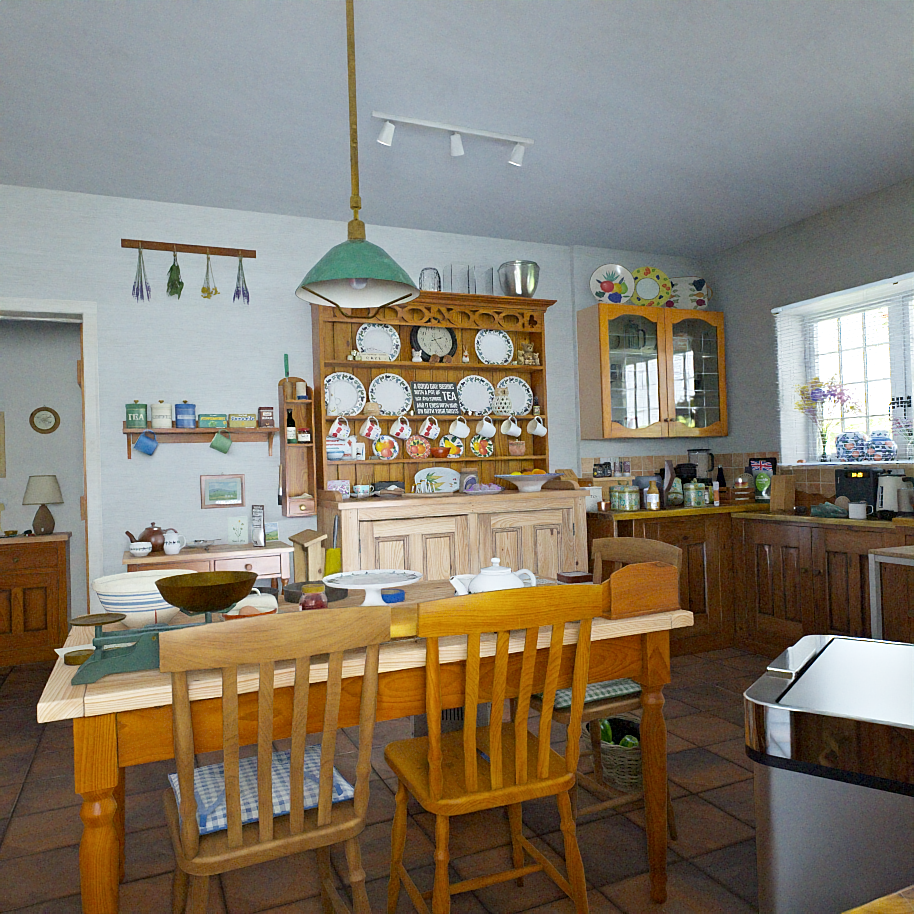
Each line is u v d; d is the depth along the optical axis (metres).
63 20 2.288
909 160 3.591
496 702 1.561
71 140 3.099
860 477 3.912
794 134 3.260
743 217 4.372
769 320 4.692
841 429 4.529
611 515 4.067
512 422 4.370
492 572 1.772
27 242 3.573
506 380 4.573
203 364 3.889
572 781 1.650
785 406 4.652
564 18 2.358
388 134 2.946
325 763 1.442
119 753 1.396
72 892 2.028
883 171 3.722
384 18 2.329
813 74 2.751
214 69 2.593
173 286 3.766
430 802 1.554
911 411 4.104
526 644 1.546
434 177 3.619
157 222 3.815
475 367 4.359
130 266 3.758
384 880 2.038
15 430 4.826
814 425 4.695
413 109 2.926
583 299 4.827
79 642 1.765
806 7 2.340
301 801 1.423
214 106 2.854
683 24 2.410
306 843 1.414
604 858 2.116
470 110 2.949
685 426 4.804
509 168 3.540
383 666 1.552
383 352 4.237
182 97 2.778
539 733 1.625
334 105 2.875
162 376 3.806
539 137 3.213
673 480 4.472
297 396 3.961
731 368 5.001
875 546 3.569
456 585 1.743
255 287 4.009
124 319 3.740
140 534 3.612
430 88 2.769
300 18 2.315
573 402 4.822
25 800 2.619
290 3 2.240
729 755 2.819
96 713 1.330
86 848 1.357
